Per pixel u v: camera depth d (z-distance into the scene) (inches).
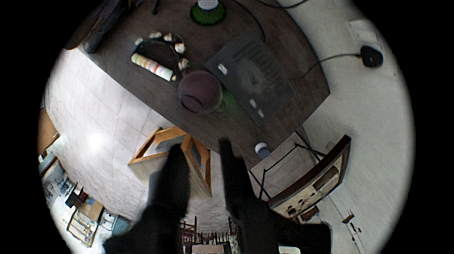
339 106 10.38
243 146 13.16
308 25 4.80
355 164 12.75
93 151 31.13
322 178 14.84
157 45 6.01
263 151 12.14
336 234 40.63
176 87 8.61
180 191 2.15
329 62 6.76
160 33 5.11
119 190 50.32
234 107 10.42
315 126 23.91
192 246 86.63
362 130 7.63
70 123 18.32
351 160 13.94
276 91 8.37
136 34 4.64
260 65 7.06
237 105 10.34
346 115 9.87
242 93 8.27
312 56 7.50
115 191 51.16
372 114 4.72
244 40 5.86
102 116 24.54
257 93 8.37
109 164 37.20
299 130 39.50
